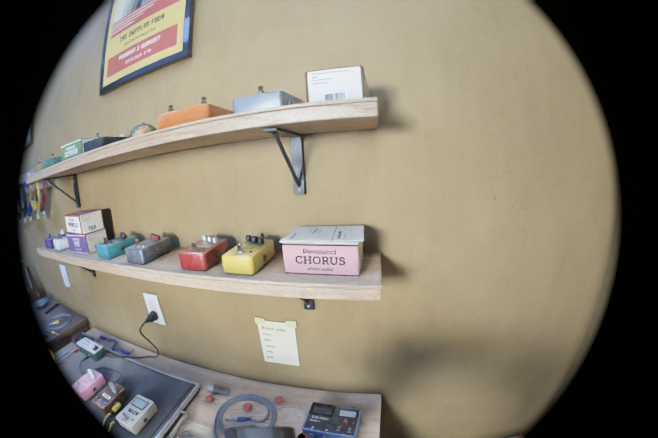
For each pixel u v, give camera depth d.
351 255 0.450
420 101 0.496
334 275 0.465
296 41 0.518
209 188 0.632
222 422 0.560
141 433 0.438
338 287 0.420
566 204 0.462
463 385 0.607
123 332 0.866
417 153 0.520
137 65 0.590
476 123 0.480
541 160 0.460
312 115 0.373
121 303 0.821
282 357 0.695
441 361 0.605
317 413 0.561
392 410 0.671
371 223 0.570
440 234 0.543
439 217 0.537
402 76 0.493
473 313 0.562
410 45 0.474
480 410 0.615
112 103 0.652
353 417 0.544
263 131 0.453
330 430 0.510
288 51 0.526
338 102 0.361
